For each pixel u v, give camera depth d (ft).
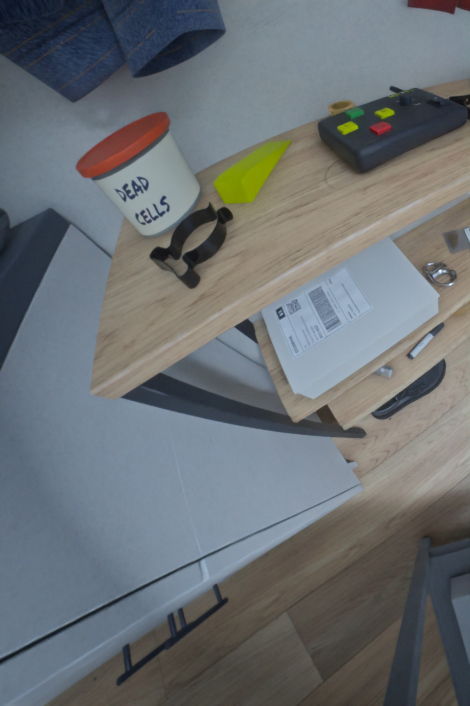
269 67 0.813
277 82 0.873
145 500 0.258
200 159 0.782
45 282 0.274
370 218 0.675
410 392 2.314
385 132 0.806
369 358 1.250
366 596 1.026
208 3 0.378
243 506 0.522
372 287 1.381
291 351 1.068
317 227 0.636
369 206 0.704
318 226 0.639
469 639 0.626
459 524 1.605
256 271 0.523
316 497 0.968
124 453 0.285
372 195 0.735
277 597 0.857
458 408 2.443
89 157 0.338
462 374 2.709
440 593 0.945
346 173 0.796
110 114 0.434
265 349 1.243
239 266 0.523
